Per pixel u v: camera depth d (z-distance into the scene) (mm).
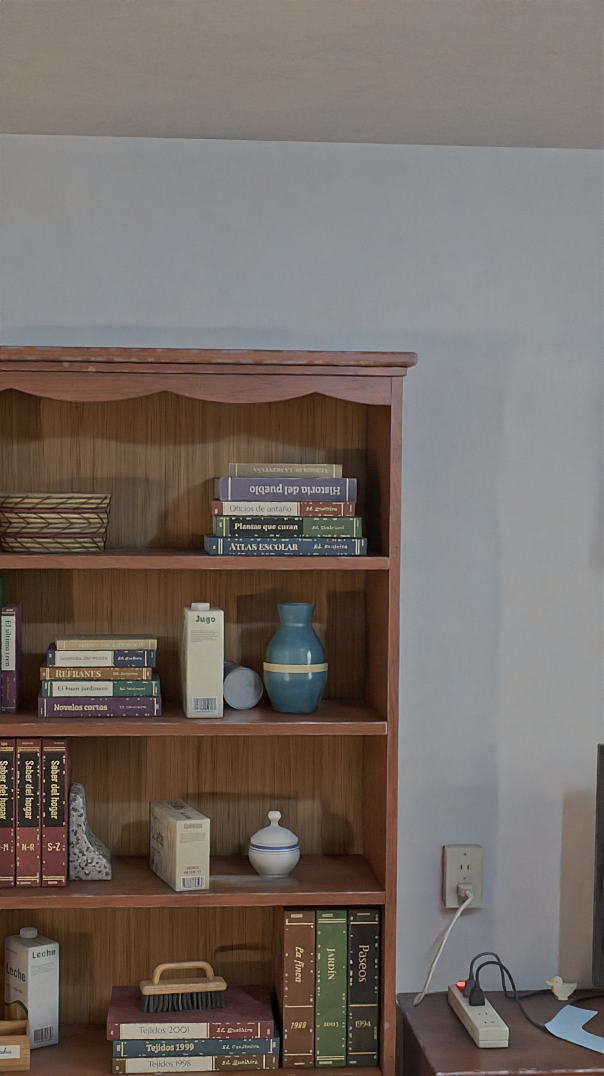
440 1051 2882
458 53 2520
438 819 3261
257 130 3091
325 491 2951
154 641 2970
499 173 3225
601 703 3280
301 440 3190
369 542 3165
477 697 3258
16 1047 2940
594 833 3288
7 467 3144
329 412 3193
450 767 3259
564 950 3292
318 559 2899
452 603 3248
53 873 2940
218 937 3210
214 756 3197
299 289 3200
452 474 3239
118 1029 2936
